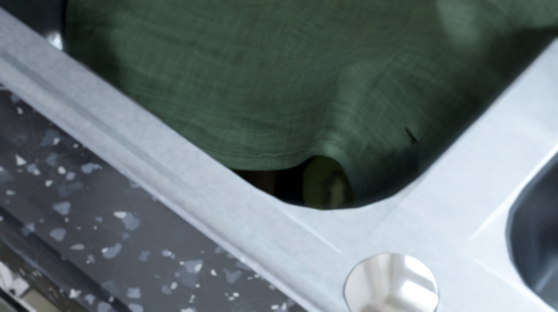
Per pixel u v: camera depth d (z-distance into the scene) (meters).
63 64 0.793
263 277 0.711
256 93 0.909
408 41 0.922
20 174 0.753
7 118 0.775
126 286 0.711
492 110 0.765
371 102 0.861
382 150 0.855
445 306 0.696
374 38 0.931
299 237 0.722
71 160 0.757
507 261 0.710
